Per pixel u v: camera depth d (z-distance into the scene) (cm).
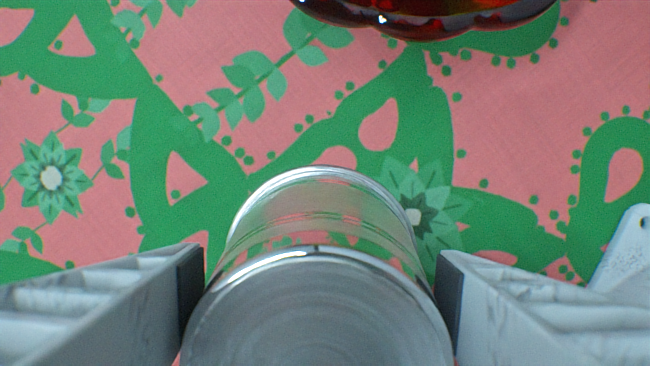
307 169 15.8
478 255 16.3
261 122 15.9
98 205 16.3
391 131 16.0
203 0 15.6
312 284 7.4
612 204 16.1
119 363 5.9
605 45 15.6
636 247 15.7
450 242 16.3
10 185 16.2
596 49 15.6
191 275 9.2
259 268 7.4
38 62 15.8
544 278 7.9
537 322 5.6
